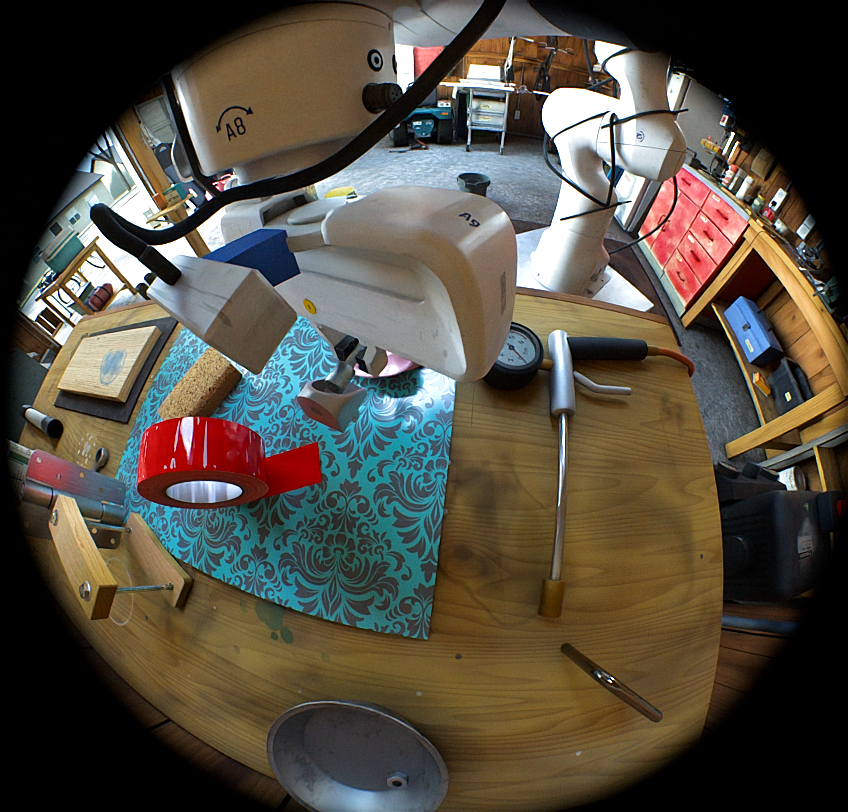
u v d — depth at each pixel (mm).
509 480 237
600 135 251
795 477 714
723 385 1297
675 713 115
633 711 128
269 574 200
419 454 248
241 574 198
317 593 195
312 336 313
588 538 211
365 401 272
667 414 260
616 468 237
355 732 137
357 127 62
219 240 2214
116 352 308
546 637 176
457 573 205
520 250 601
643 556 198
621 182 1887
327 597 194
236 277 62
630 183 1747
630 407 265
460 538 217
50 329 2011
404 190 97
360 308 124
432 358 125
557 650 170
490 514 225
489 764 121
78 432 265
